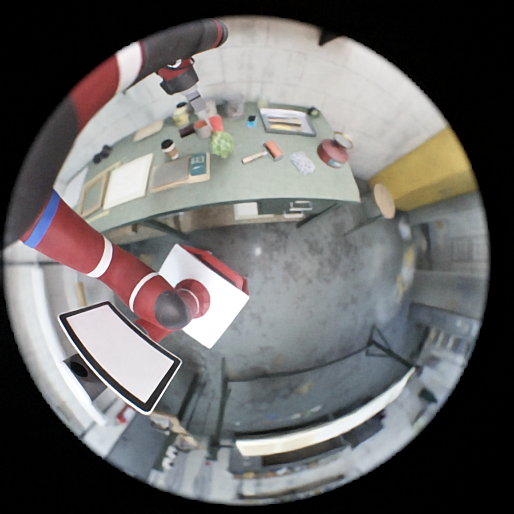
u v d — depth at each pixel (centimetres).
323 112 56.7
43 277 32.6
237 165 54.4
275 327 138.5
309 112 51.8
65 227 10.2
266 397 138.3
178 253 64.8
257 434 138.0
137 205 54.0
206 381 137.0
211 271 65.0
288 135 54.7
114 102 23.1
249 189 54.4
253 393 138.1
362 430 65.0
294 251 138.7
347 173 54.9
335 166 53.1
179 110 43.7
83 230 14.7
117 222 53.9
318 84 33.9
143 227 120.6
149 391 13.4
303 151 54.7
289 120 51.5
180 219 121.0
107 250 22.4
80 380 5.4
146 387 13.7
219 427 62.6
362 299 139.4
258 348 138.3
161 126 51.5
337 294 139.1
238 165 54.4
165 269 64.8
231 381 125.0
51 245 8.0
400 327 140.4
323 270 138.9
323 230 139.0
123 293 26.4
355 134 69.1
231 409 137.8
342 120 58.9
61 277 59.9
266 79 36.7
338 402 139.3
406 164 66.2
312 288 138.8
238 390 138.0
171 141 43.6
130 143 53.9
